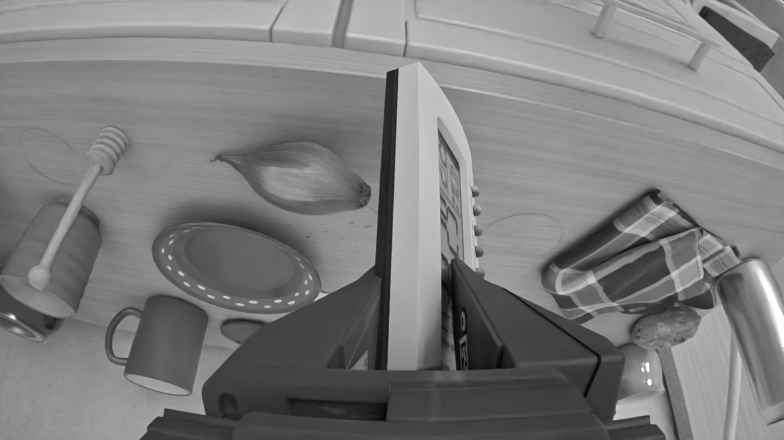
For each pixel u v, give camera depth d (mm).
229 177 254
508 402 53
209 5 213
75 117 210
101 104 204
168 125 219
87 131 219
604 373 61
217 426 57
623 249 304
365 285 108
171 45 193
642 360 467
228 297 361
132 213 287
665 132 215
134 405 463
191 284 341
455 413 51
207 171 250
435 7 249
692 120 237
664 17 253
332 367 68
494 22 249
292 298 355
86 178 198
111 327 370
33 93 192
